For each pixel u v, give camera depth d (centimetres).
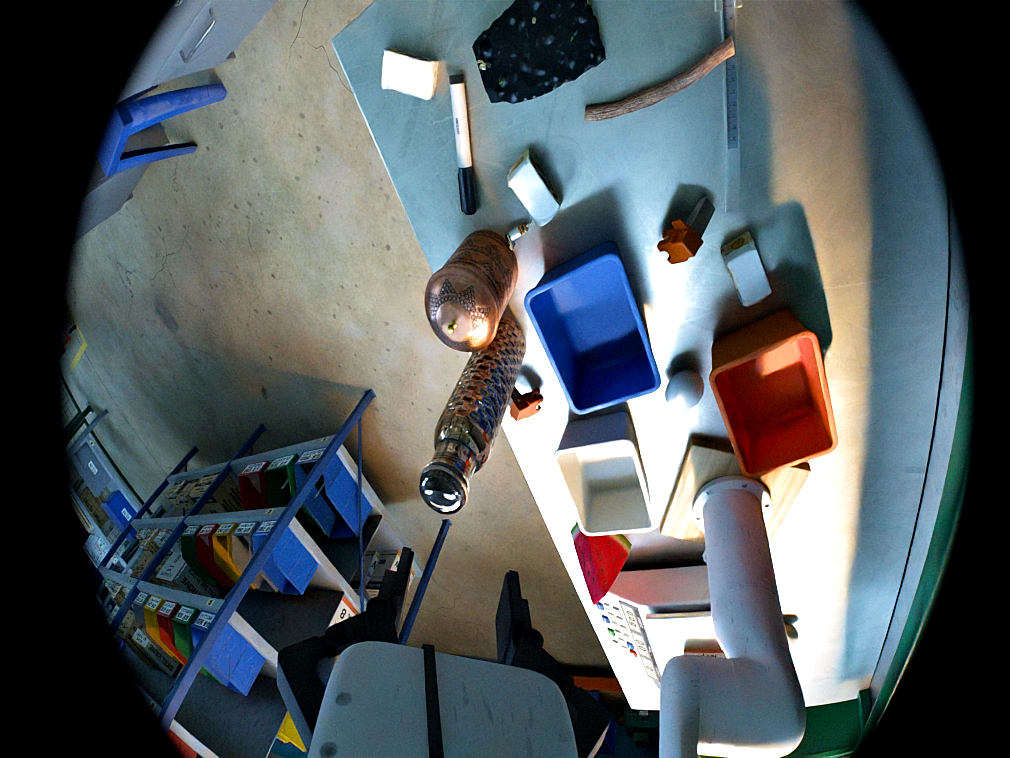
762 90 38.4
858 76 34.7
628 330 55.3
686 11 36.9
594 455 68.0
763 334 47.1
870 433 53.3
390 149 51.6
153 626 152.0
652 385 51.2
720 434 60.1
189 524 189.9
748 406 56.1
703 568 72.7
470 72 44.8
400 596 19.8
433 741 12.3
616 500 69.8
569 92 43.4
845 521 61.9
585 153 46.2
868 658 78.8
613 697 269.7
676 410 60.1
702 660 46.1
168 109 121.8
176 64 103.7
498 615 23.9
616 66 41.0
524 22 39.4
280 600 184.1
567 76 40.9
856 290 45.0
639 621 76.5
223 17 100.6
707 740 41.2
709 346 53.8
